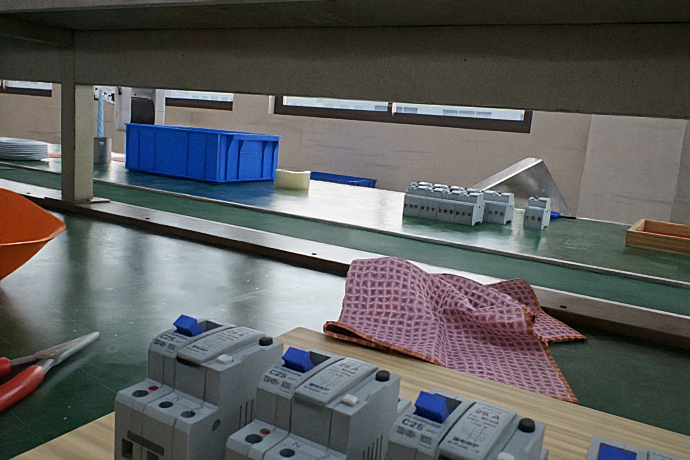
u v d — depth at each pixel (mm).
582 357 528
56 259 709
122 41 956
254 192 1528
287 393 231
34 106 6586
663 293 796
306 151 4808
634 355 544
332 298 644
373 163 4509
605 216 3497
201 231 894
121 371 422
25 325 493
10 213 674
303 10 663
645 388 470
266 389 236
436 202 1296
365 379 248
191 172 1671
